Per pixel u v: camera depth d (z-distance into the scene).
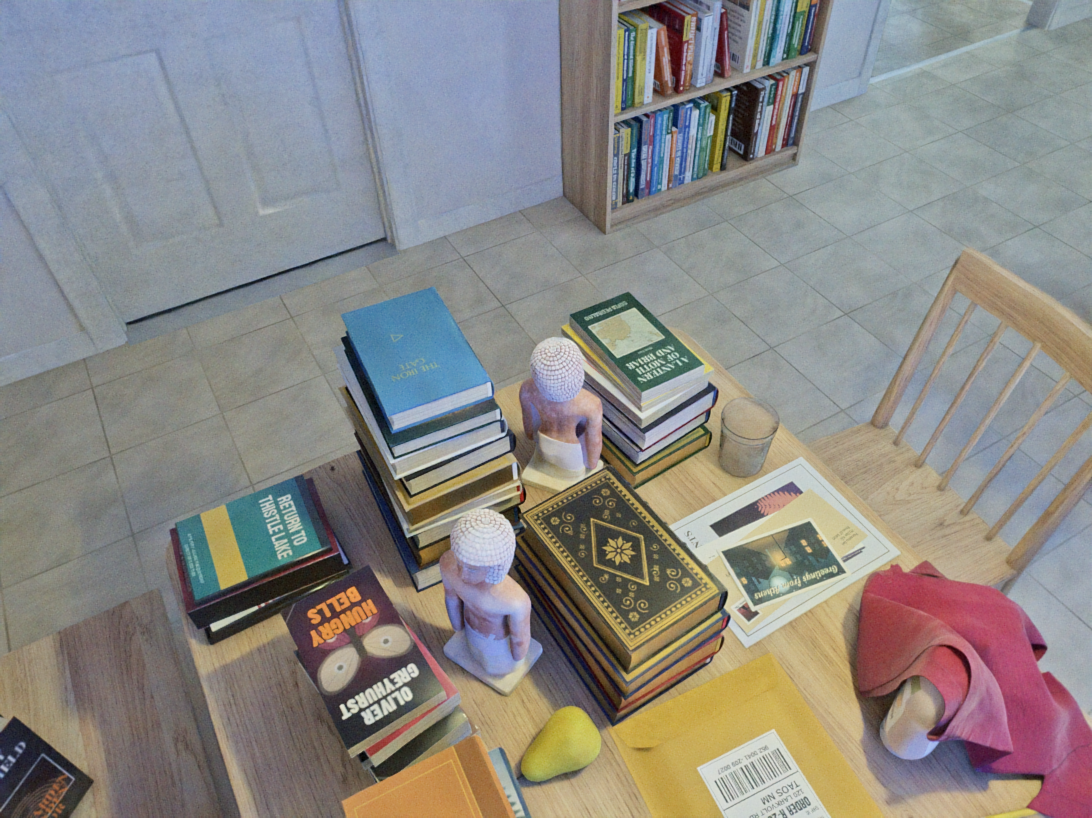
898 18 4.176
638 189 2.911
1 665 1.349
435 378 0.930
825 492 1.195
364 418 1.003
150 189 2.402
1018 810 0.895
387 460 0.957
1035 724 0.906
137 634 1.383
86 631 1.388
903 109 3.527
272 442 2.282
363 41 2.360
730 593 1.080
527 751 0.922
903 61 3.842
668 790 0.906
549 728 0.914
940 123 3.440
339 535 1.160
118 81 2.182
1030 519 2.070
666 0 2.441
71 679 1.330
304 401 2.388
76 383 2.453
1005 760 0.910
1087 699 1.752
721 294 2.694
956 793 0.913
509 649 0.971
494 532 0.842
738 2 2.707
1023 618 0.987
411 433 0.914
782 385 2.405
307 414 2.353
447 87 2.596
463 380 0.927
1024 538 1.414
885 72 3.768
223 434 2.305
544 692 0.999
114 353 2.541
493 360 2.495
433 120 2.644
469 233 2.949
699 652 0.958
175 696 1.308
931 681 0.808
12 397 2.416
